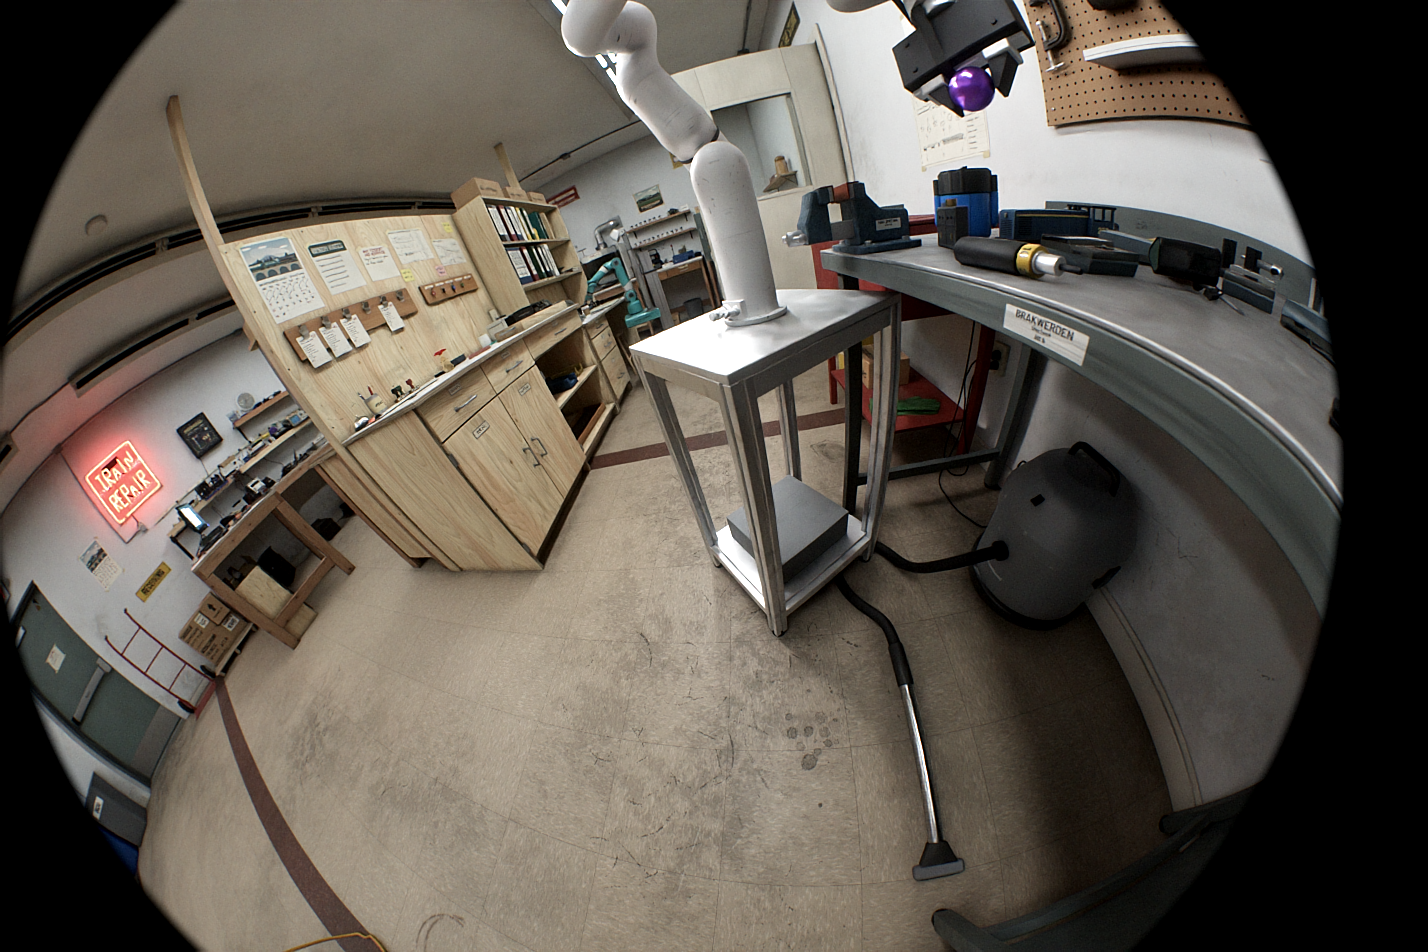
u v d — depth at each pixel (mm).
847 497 1038
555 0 766
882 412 607
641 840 512
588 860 485
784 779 551
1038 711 407
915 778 445
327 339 974
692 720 730
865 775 495
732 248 465
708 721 717
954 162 660
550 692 898
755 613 929
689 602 1038
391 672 1096
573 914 376
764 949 265
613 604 1123
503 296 2036
